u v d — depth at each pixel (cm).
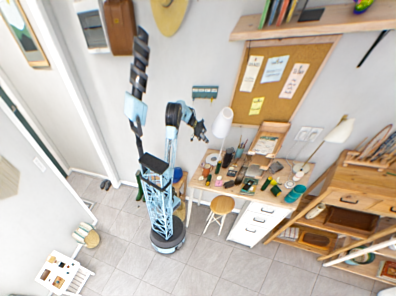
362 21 65.9
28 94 193.8
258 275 180.8
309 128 109.6
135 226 235.8
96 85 149.0
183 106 94.1
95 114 176.1
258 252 187.5
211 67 106.0
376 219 128.8
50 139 249.4
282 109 107.5
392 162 98.8
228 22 88.4
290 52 87.3
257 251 188.0
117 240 236.3
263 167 121.2
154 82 127.1
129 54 113.1
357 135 103.0
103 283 222.3
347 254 155.4
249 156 127.4
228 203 162.8
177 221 187.9
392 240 115.3
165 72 118.8
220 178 138.1
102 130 190.6
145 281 209.2
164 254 213.5
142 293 205.7
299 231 171.3
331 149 114.3
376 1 67.0
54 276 187.9
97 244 237.3
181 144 161.4
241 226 164.3
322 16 71.6
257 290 177.0
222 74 106.5
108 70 134.2
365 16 66.2
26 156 140.4
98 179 279.5
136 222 237.3
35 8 111.0
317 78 91.1
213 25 91.4
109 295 215.4
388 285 152.9
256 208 136.5
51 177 166.2
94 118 178.9
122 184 263.8
